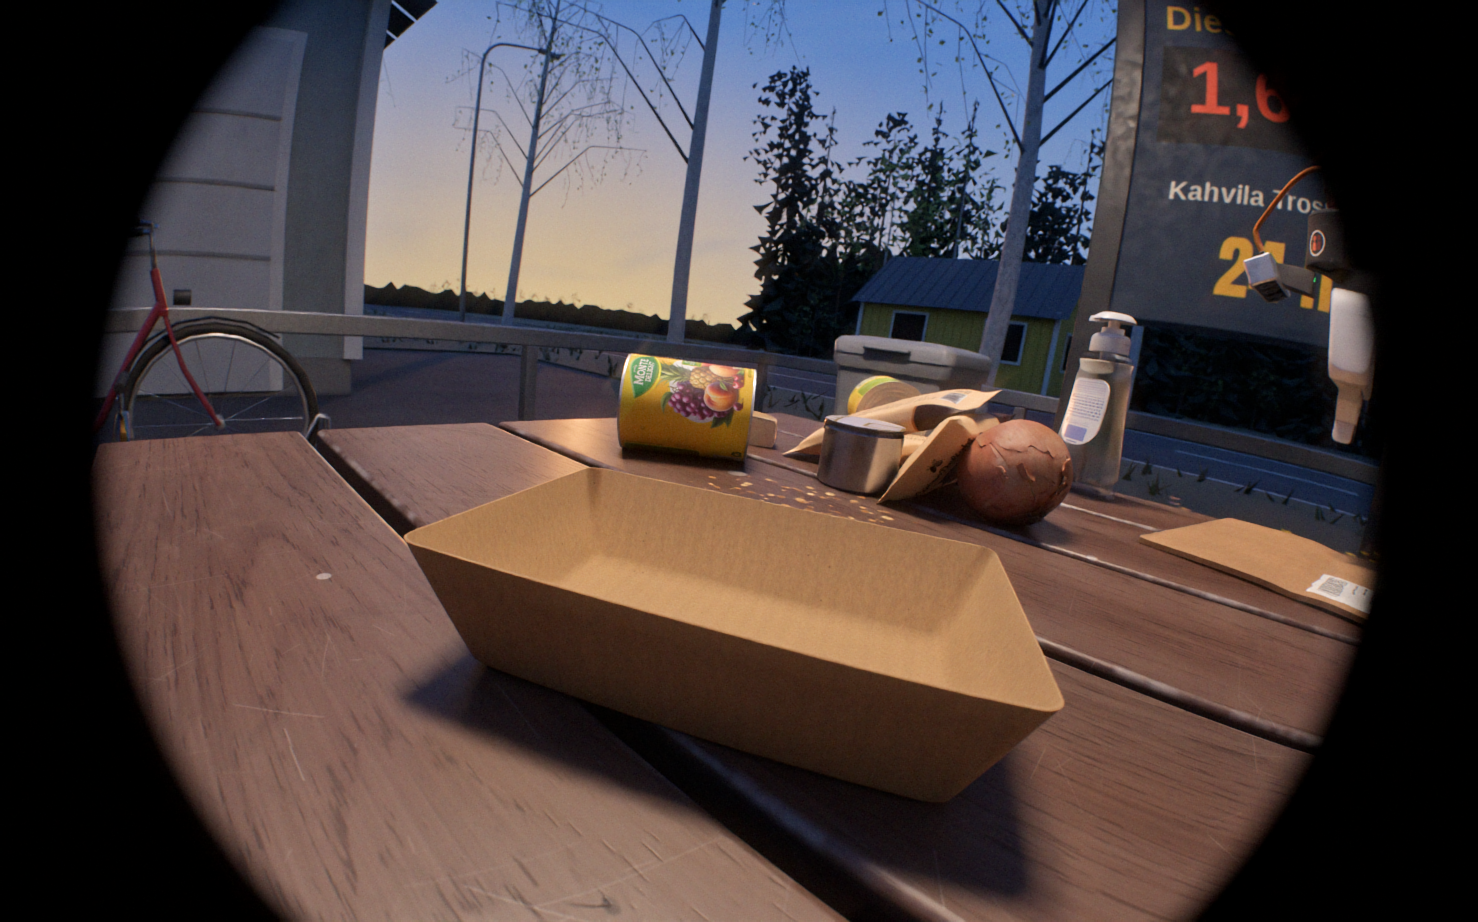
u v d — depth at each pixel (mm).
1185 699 183
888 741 118
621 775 125
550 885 95
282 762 108
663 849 107
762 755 134
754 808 125
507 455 387
